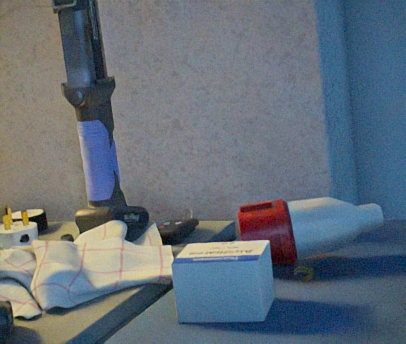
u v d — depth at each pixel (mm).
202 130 973
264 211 761
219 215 988
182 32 956
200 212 997
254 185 962
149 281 772
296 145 931
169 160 998
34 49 1039
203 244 699
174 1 952
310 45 900
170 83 976
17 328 697
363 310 647
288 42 909
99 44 922
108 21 990
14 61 1055
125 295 750
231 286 647
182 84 970
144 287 771
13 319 701
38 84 1048
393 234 843
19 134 1076
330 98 928
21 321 713
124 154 1021
